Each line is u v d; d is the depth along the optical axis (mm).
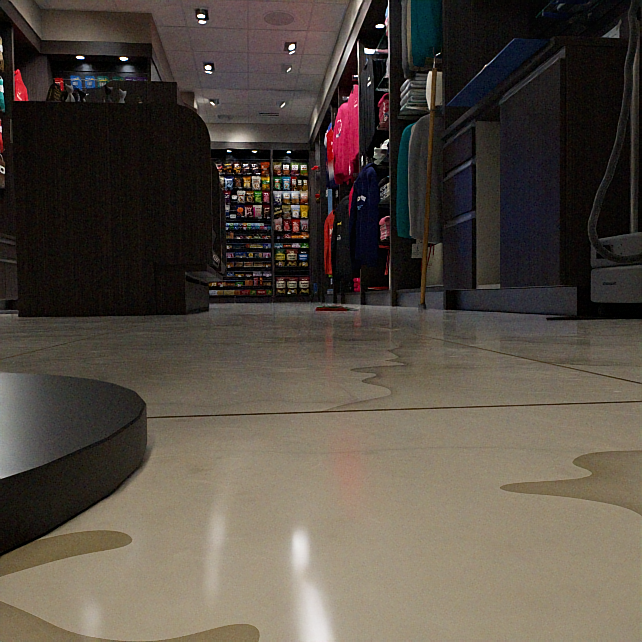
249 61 7187
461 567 162
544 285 2111
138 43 5932
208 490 230
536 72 2137
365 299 5645
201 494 225
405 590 150
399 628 133
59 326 1723
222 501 217
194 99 8314
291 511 206
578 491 223
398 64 4370
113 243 2792
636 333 1100
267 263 10172
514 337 1041
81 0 5673
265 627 134
